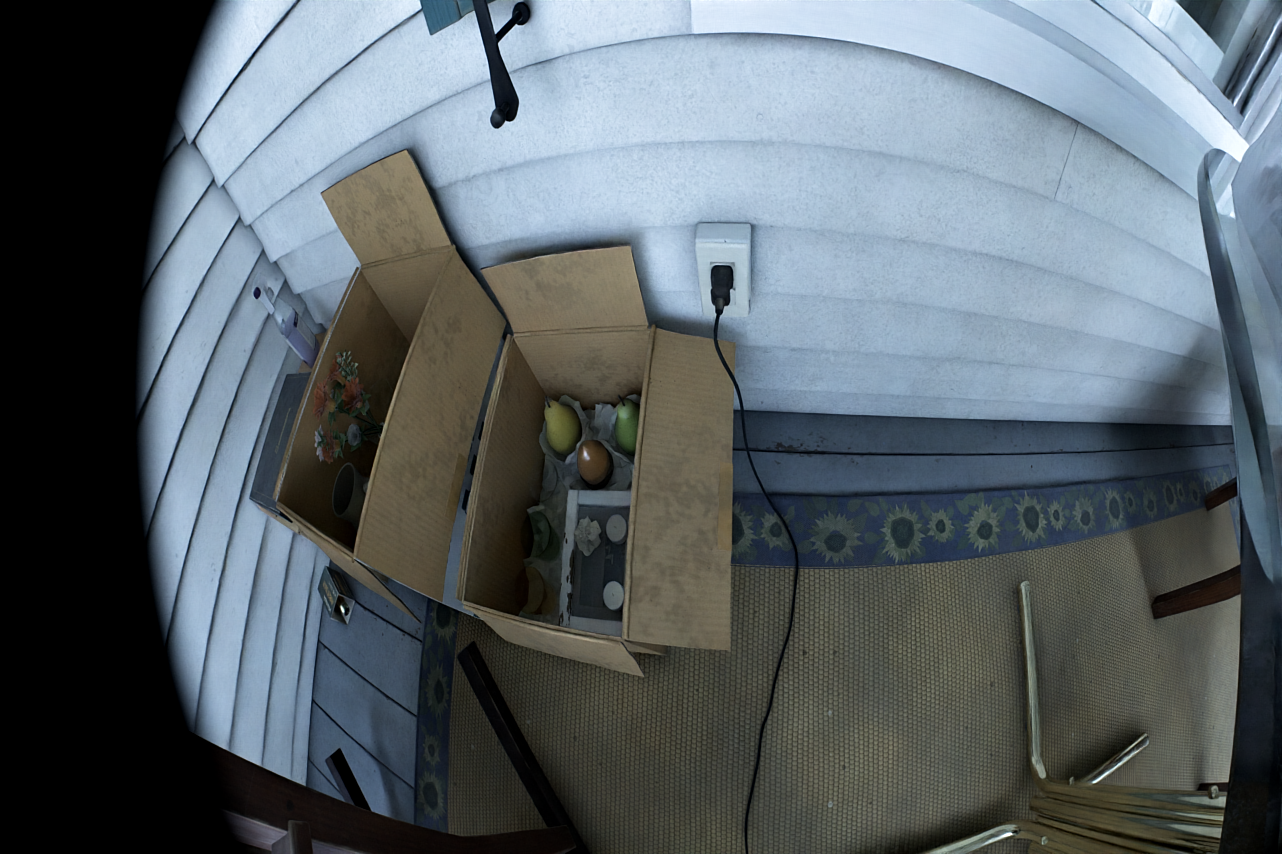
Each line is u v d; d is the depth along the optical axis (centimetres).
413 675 59.3
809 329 69.2
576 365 68.0
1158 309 55.4
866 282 60.3
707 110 41.6
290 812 8.8
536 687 62.9
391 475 37.8
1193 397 76.7
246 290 37.3
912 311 65.4
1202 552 68.9
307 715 45.1
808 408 86.9
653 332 60.4
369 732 50.4
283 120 26.1
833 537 77.2
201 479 25.1
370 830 15.6
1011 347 69.1
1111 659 62.2
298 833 8.5
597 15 32.1
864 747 61.1
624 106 40.7
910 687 65.3
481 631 65.8
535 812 52.3
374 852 14.6
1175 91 25.6
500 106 31.1
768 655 68.3
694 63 37.9
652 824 54.4
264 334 44.2
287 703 39.6
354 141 33.8
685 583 49.0
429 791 48.7
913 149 43.1
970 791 55.5
